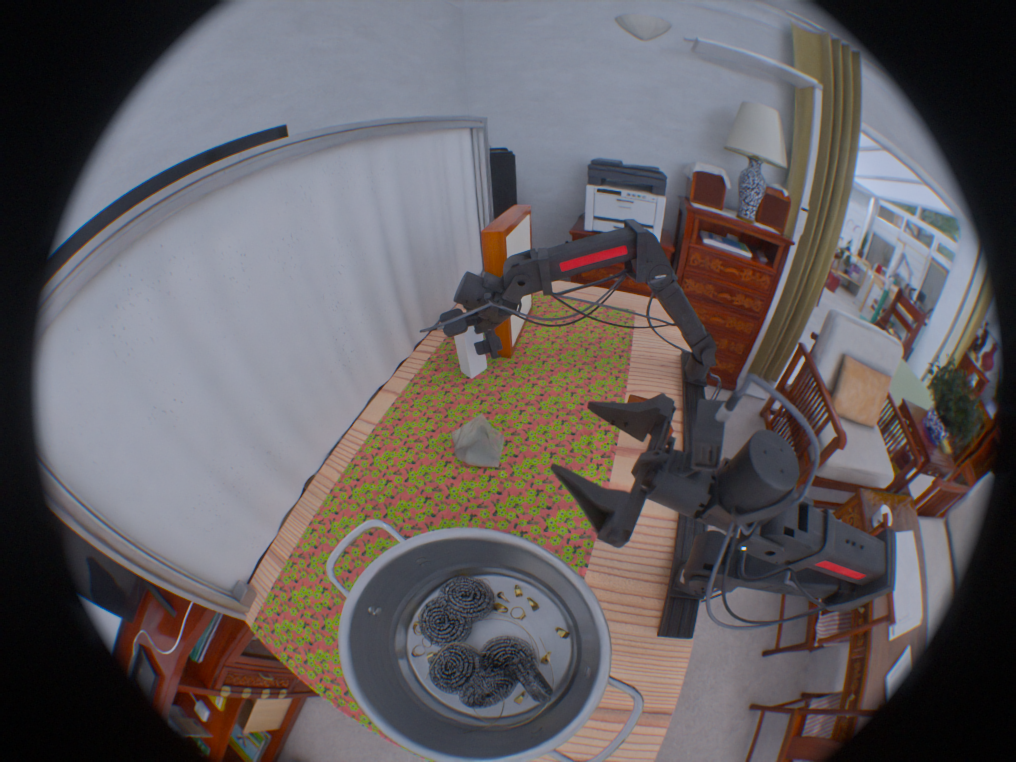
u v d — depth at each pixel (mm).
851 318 920
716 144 1184
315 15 345
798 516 214
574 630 344
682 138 1254
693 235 1320
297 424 545
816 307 2804
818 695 335
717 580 305
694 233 1310
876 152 1075
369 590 294
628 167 1284
